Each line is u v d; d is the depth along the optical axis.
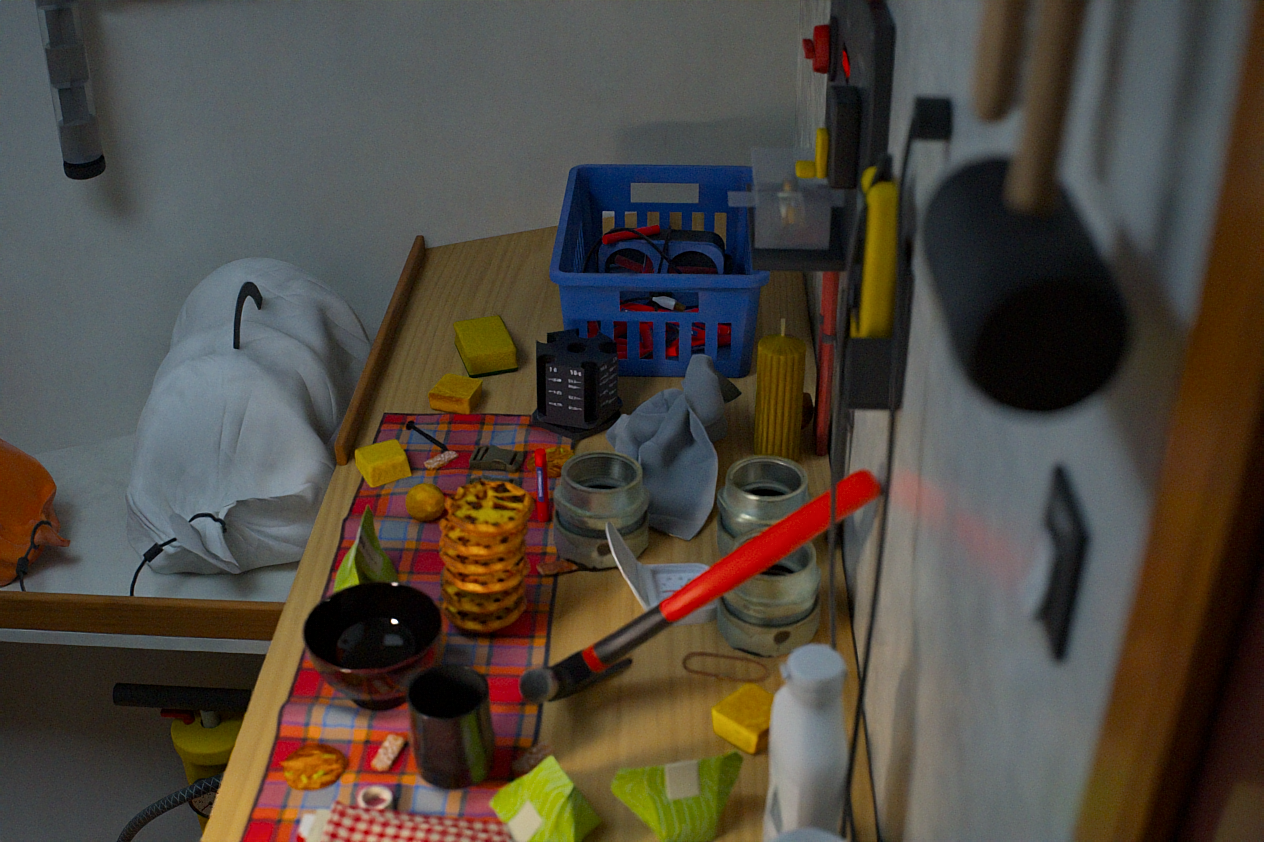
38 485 1.728
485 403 1.664
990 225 0.463
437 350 1.771
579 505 1.371
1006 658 0.693
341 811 1.098
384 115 1.905
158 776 2.041
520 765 1.166
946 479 0.869
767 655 1.286
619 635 1.196
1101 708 0.528
